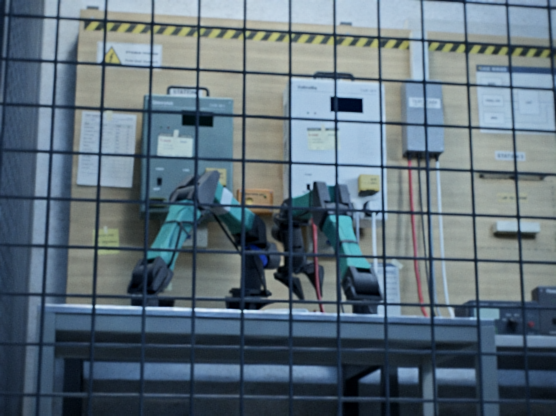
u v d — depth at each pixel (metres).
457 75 3.731
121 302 3.386
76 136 3.491
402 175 3.616
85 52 3.562
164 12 3.715
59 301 3.434
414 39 1.274
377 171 3.444
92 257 3.406
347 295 2.734
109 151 3.493
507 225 3.582
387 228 3.565
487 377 2.504
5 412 3.014
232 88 3.604
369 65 3.693
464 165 3.656
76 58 3.632
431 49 3.740
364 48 3.706
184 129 3.397
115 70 3.562
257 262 2.996
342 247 2.827
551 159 3.706
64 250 3.475
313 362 2.881
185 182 2.868
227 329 2.427
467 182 3.643
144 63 3.581
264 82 3.625
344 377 3.459
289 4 1.258
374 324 2.489
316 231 3.204
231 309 3.010
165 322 2.407
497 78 3.749
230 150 3.403
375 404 3.499
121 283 3.400
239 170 3.541
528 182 3.674
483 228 3.613
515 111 3.728
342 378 3.504
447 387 3.545
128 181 3.477
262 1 3.776
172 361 3.330
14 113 2.981
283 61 3.653
